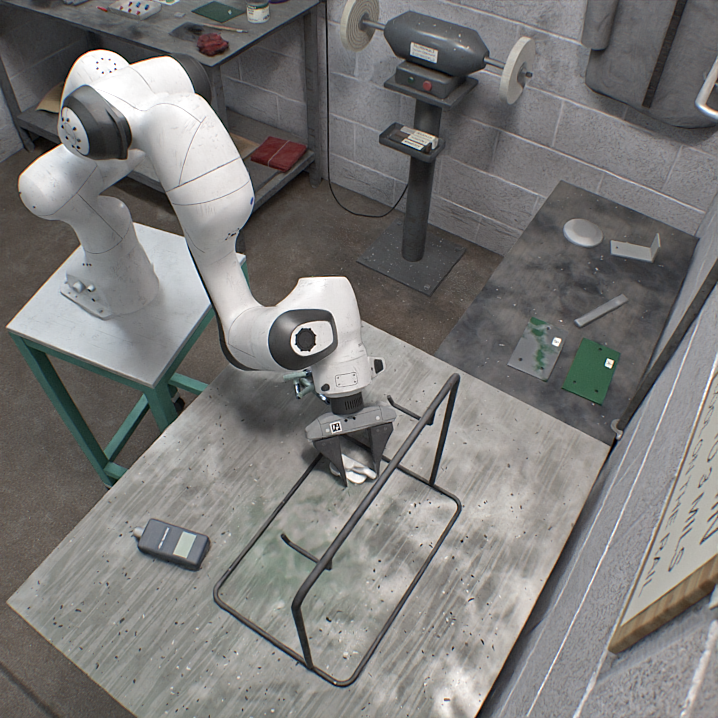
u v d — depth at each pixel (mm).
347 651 895
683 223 2120
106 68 883
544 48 1980
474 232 2700
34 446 2101
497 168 2413
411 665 885
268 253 2675
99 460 1803
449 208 2686
